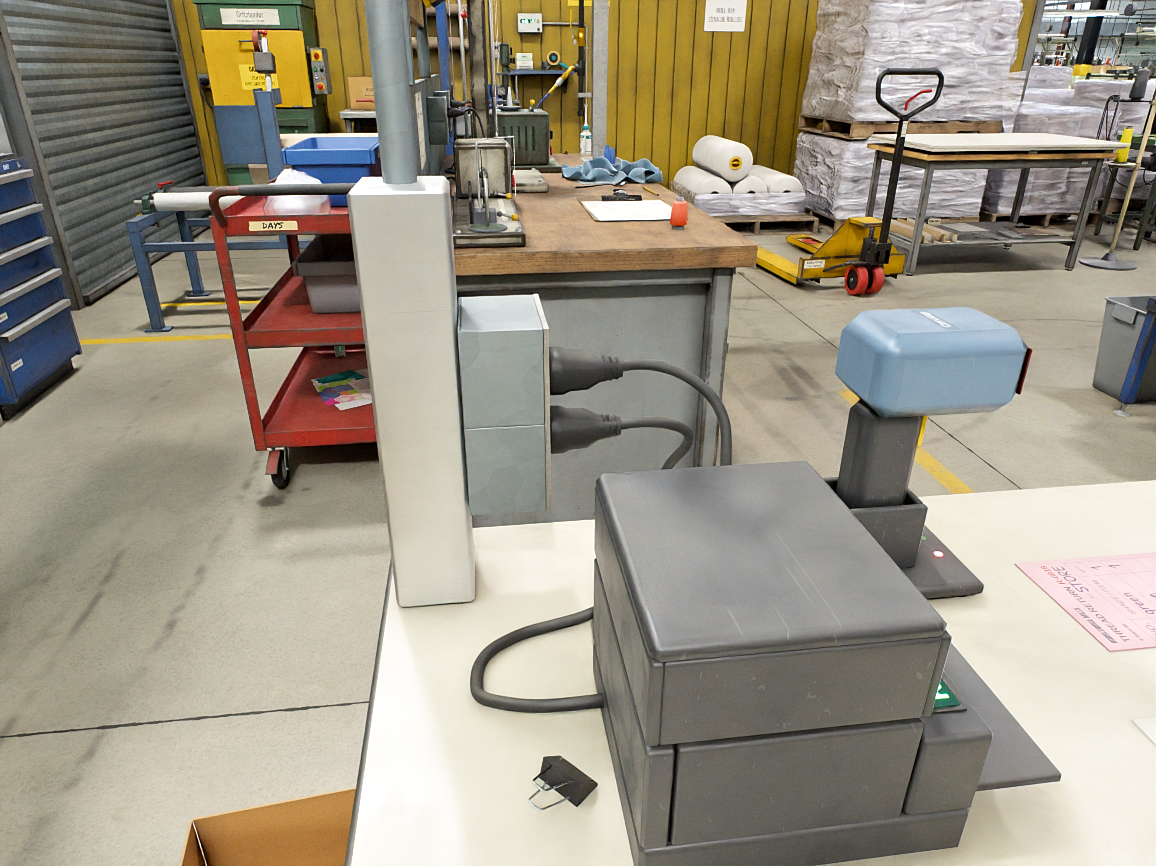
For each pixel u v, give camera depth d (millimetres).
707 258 1572
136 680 1697
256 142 3608
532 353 419
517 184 2192
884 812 318
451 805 362
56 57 4192
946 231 5033
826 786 306
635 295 1663
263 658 1761
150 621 1876
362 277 399
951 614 489
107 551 2144
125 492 2439
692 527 333
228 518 2301
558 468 1819
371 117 5884
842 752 299
